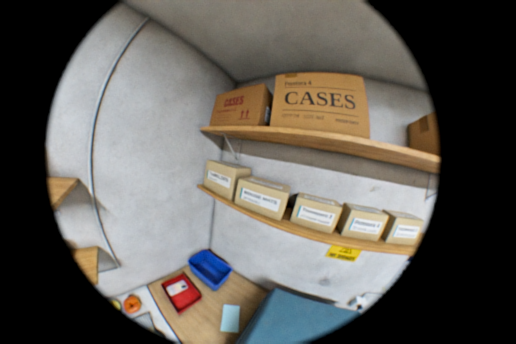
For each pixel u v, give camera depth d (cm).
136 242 29.4
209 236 78.5
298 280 36.6
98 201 17.7
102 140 19.6
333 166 40.2
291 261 42.8
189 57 40.8
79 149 11.8
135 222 31.3
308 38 25.7
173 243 49.1
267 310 18.9
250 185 43.6
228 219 70.4
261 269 51.4
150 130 36.6
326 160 42.4
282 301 23.1
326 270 30.1
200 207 67.7
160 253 40.2
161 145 42.3
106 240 16.2
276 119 35.0
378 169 26.4
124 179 28.6
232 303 32.1
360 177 31.9
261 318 15.0
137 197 33.5
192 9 17.2
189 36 31.9
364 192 29.6
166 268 41.3
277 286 42.1
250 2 15.6
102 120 18.3
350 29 12.2
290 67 48.2
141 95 29.3
